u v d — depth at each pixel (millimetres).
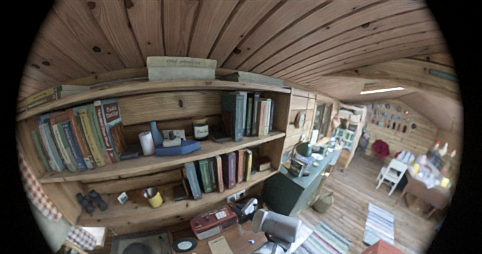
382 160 2073
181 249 410
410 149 1127
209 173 481
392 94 1097
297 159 893
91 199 191
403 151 1302
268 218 350
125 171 227
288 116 575
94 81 206
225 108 517
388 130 1897
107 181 313
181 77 285
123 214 259
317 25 213
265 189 1007
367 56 291
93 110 168
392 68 234
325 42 287
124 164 244
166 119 446
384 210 729
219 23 222
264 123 535
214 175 490
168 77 263
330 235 834
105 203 242
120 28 120
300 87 922
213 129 590
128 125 360
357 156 2652
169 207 379
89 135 164
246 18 214
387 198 894
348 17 142
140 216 289
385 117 1913
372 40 181
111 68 228
